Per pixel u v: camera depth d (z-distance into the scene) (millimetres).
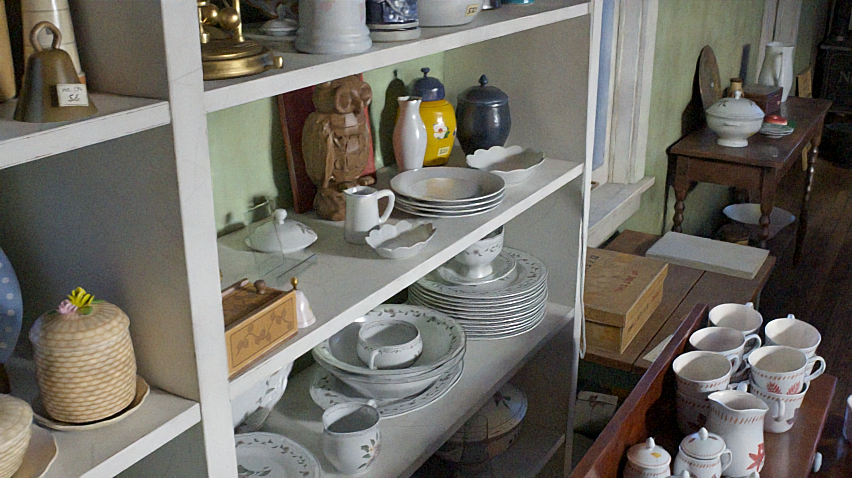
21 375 853
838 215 4794
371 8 1003
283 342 917
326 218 1273
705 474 1132
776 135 3206
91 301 757
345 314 994
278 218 1175
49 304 889
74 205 818
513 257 1626
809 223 4671
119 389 763
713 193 3940
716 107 3085
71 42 718
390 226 1187
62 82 646
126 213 782
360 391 1326
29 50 706
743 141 3107
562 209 1622
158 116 704
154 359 825
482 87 1555
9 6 782
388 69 1501
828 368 3191
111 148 766
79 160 794
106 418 770
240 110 1205
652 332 2096
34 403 779
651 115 2888
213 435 830
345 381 1316
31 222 863
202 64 785
